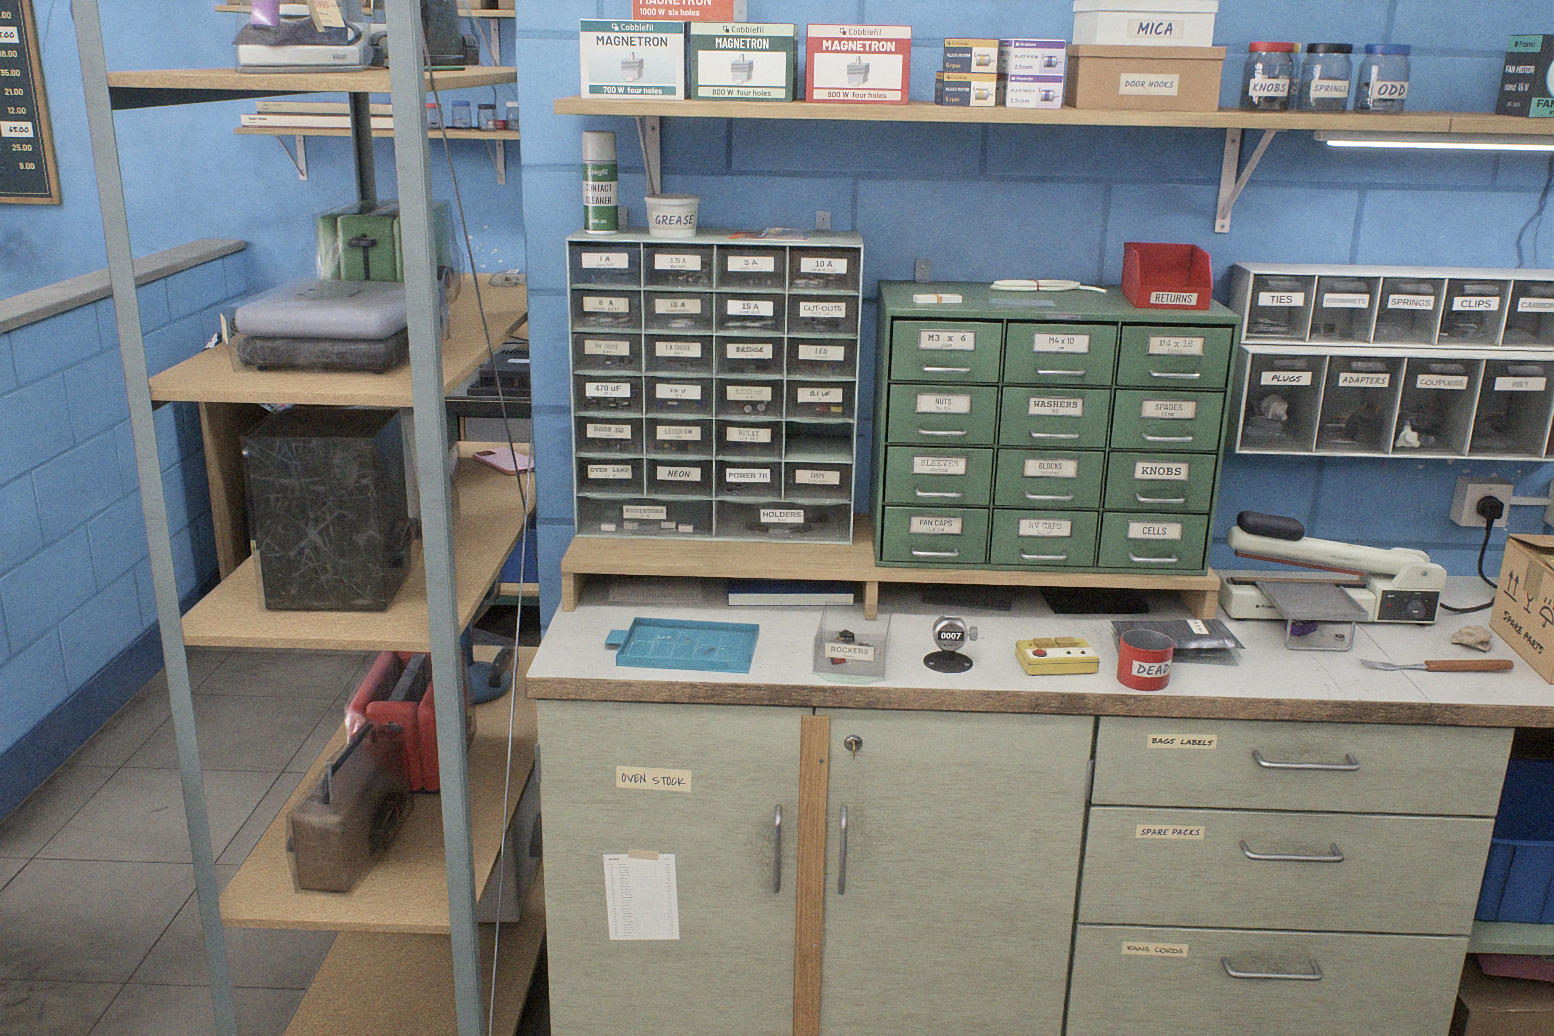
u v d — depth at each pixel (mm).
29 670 3242
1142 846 1967
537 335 2247
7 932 2746
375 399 1723
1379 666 1970
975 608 2157
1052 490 2032
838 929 2028
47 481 3296
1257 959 2025
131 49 4201
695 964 2055
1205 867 1976
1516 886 2055
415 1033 2314
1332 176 2129
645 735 1930
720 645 1996
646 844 1989
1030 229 2169
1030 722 1907
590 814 1975
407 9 1566
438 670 1840
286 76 1604
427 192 1642
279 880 2076
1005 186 2148
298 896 2038
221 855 3019
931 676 1920
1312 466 2283
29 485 3222
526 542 3940
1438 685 1923
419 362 1701
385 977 2450
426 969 2474
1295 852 1963
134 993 2578
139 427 1739
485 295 2407
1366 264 2172
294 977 2630
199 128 4273
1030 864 1982
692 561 2093
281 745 3492
